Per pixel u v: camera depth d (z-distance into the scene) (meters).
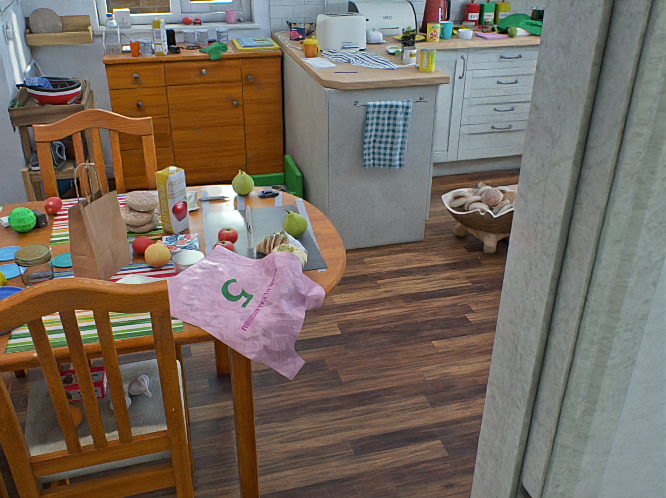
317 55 3.536
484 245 3.422
